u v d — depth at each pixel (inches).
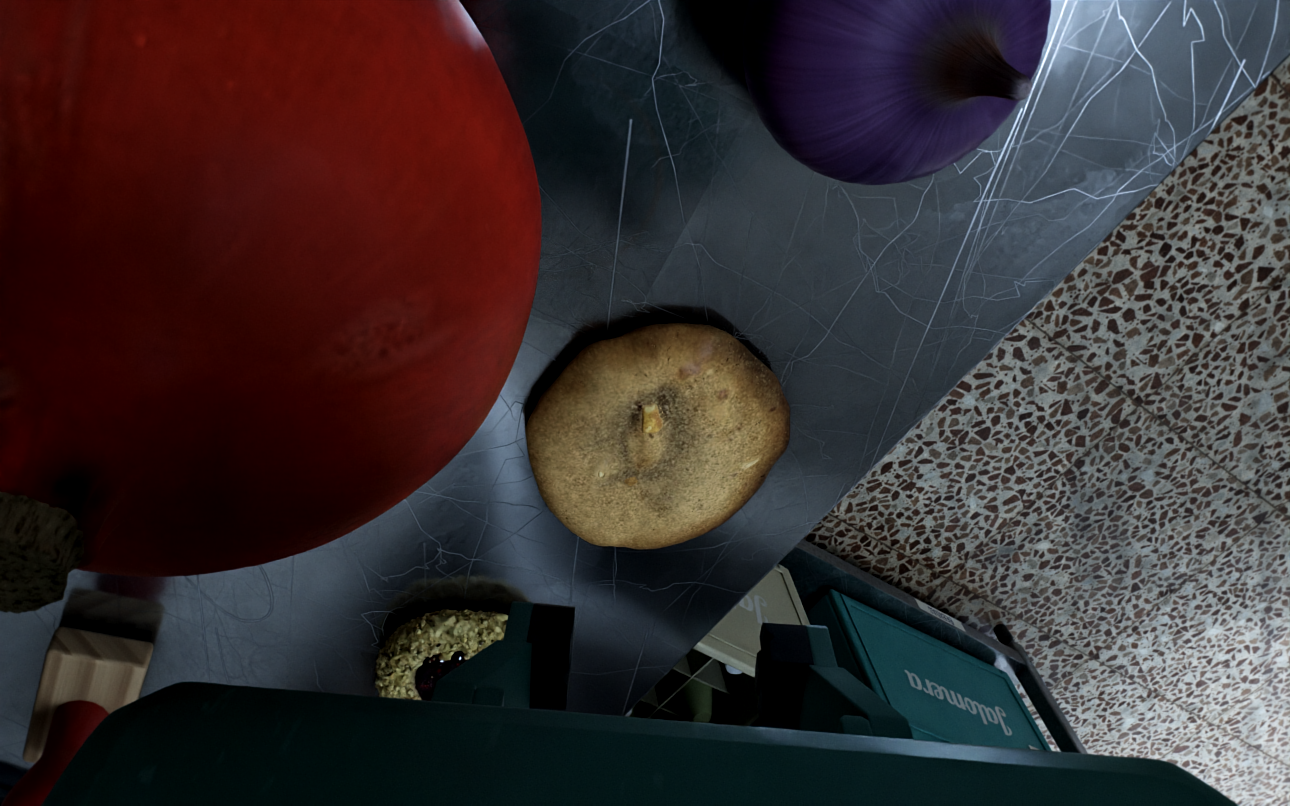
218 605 14.31
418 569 14.47
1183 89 11.97
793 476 14.50
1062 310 55.53
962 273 12.98
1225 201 53.06
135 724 6.86
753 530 14.99
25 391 6.13
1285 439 63.66
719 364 12.68
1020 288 13.24
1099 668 74.27
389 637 14.73
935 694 56.63
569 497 13.50
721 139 11.49
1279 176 52.67
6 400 6.10
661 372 12.56
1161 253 54.34
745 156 11.65
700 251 12.26
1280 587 71.98
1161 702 77.83
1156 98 11.98
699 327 12.55
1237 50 11.78
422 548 14.26
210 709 7.12
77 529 6.04
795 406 13.80
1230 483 65.20
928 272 12.89
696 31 10.77
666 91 11.09
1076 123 12.02
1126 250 53.91
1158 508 65.55
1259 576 70.94
